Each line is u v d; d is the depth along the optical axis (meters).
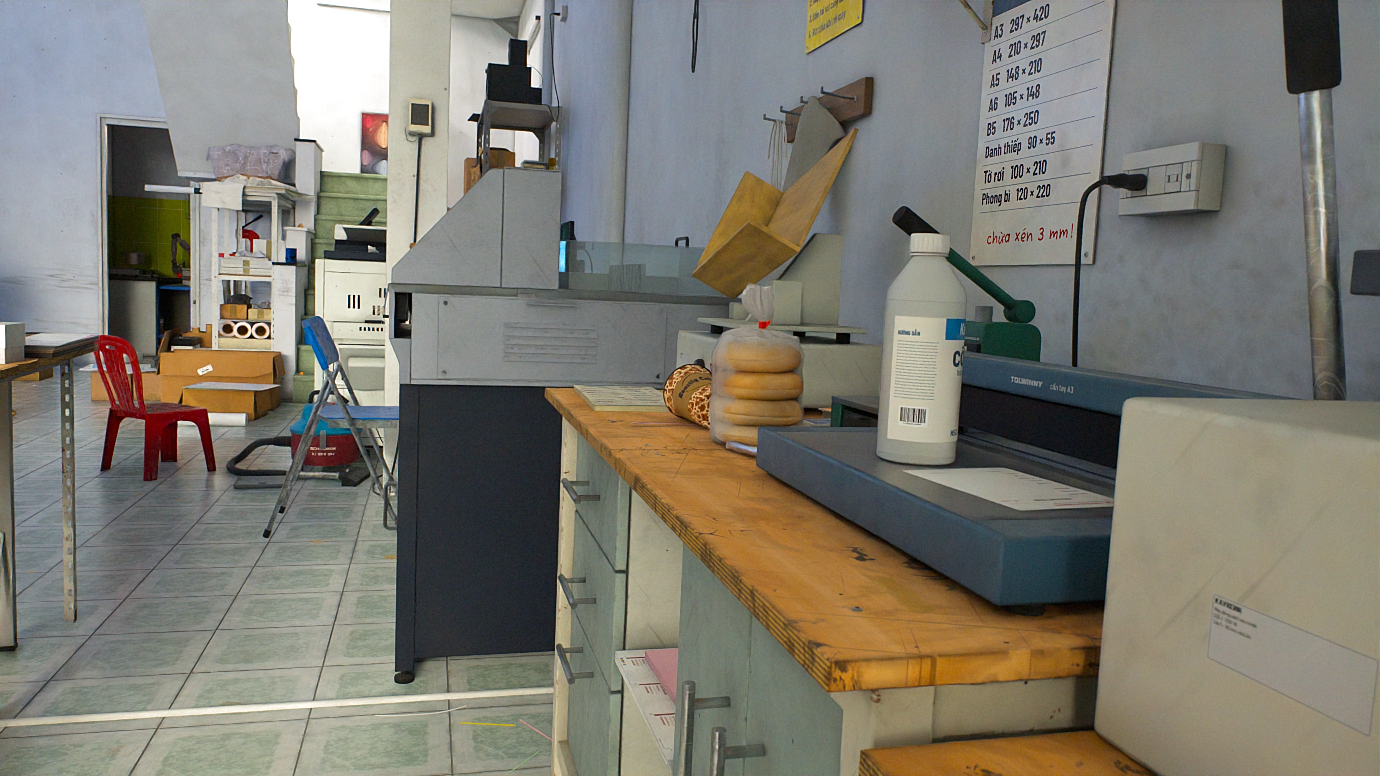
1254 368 1.016
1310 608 0.414
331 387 3.571
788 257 1.568
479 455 2.354
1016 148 1.427
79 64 8.931
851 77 2.004
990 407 0.986
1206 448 0.470
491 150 6.038
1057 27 1.339
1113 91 1.234
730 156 2.801
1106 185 1.243
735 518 0.854
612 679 1.431
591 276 2.956
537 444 2.386
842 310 2.026
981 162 1.517
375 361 4.777
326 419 3.615
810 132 2.017
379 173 9.592
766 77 2.513
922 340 0.839
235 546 3.458
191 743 2.023
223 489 4.329
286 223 9.507
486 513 2.373
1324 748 0.406
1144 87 1.180
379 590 3.052
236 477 4.480
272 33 7.557
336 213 8.541
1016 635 0.587
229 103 7.965
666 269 3.527
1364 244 0.899
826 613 0.612
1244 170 1.033
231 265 7.449
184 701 2.215
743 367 1.215
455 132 9.811
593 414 1.483
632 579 1.421
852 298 1.979
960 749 0.523
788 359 1.221
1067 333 1.313
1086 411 0.843
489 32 9.793
